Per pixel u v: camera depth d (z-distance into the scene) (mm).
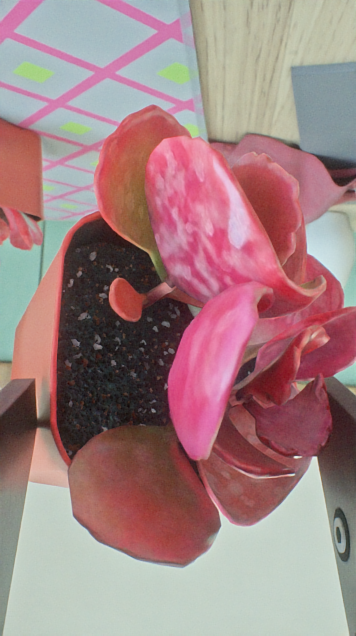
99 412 117
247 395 101
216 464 115
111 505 91
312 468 703
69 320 120
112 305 112
